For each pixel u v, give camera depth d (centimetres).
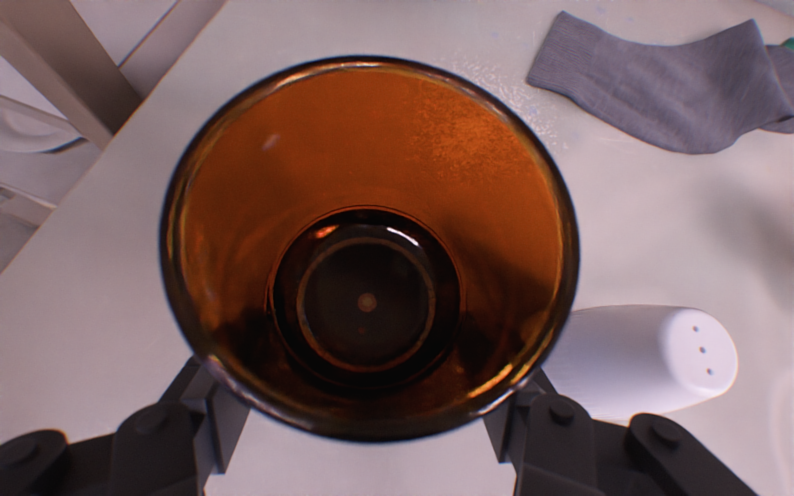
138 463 6.3
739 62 26.4
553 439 7.1
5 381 15.2
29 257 17.0
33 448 6.3
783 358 20.0
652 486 7.1
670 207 22.6
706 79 26.6
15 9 17.9
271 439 15.6
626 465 7.2
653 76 26.1
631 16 28.5
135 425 7.0
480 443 16.6
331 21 24.4
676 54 27.2
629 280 20.4
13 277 16.6
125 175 18.9
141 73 28.2
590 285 20.0
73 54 21.2
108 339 16.2
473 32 25.7
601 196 22.2
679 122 24.6
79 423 15.0
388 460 15.9
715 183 23.7
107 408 15.3
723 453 17.8
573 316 15.7
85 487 6.3
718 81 26.5
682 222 22.3
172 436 6.8
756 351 19.9
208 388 8.1
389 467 15.8
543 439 7.1
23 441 6.4
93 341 16.1
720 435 18.1
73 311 16.4
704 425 18.1
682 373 10.9
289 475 15.3
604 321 13.6
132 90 25.8
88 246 17.5
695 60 27.3
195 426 7.6
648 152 23.9
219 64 22.1
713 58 27.2
